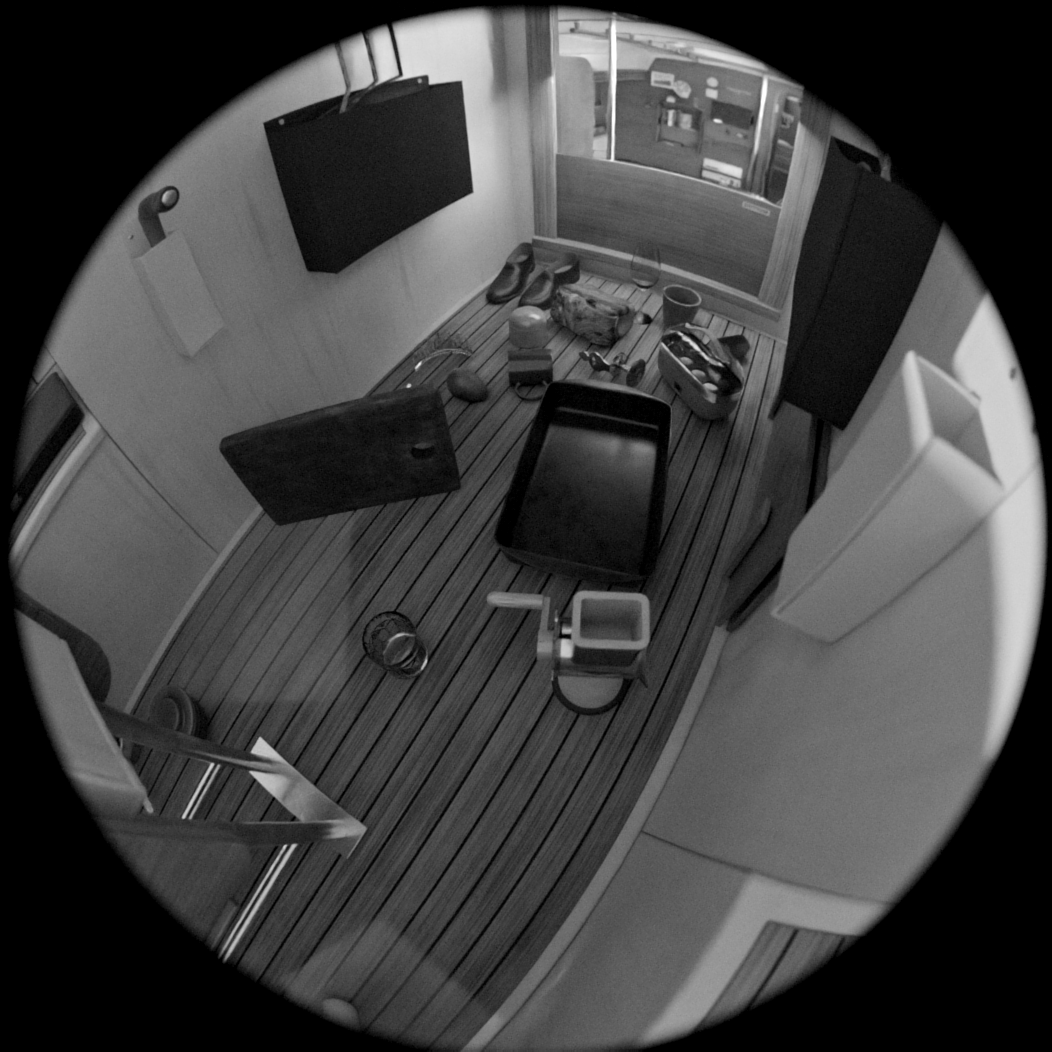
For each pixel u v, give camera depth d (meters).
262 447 0.678
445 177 0.795
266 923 0.470
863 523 0.208
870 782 0.166
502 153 1.037
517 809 0.600
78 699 0.210
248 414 0.789
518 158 1.077
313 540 0.848
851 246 0.300
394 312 1.045
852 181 0.249
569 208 1.152
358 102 0.570
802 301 0.438
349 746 0.651
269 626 0.758
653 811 0.584
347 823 0.580
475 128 0.886
